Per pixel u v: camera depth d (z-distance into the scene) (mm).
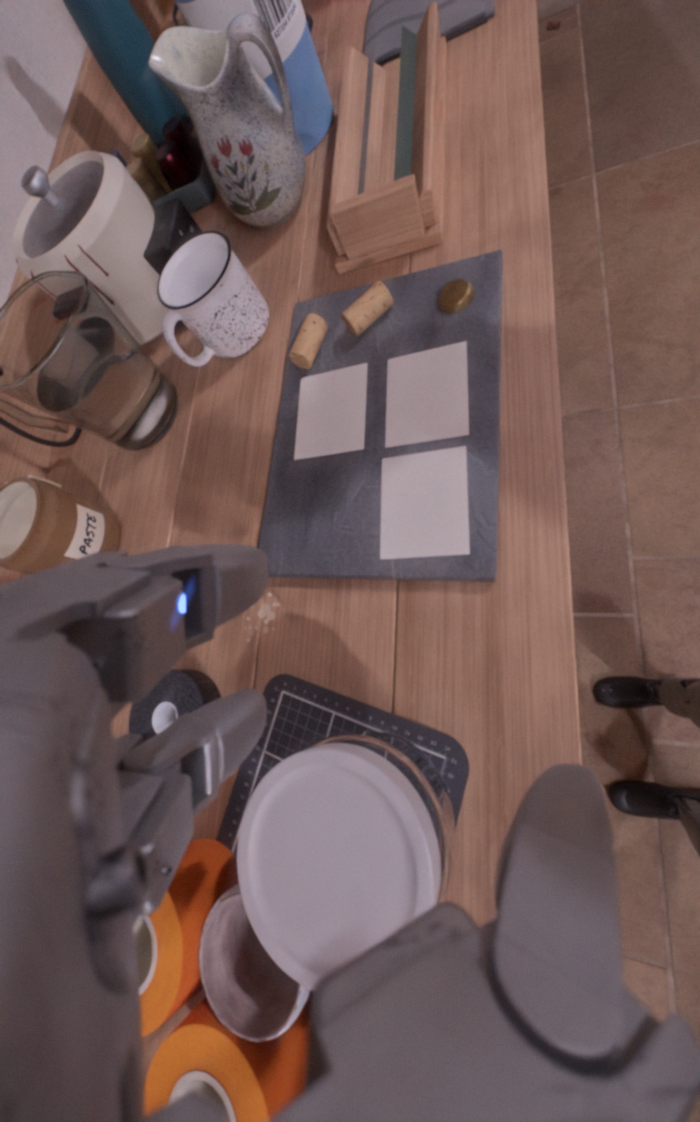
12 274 542
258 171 427
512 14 438
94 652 78
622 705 981
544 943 51
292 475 382
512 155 394
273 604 370
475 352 344
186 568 108
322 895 196
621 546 1081
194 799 129
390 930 183
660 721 965
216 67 410
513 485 318
